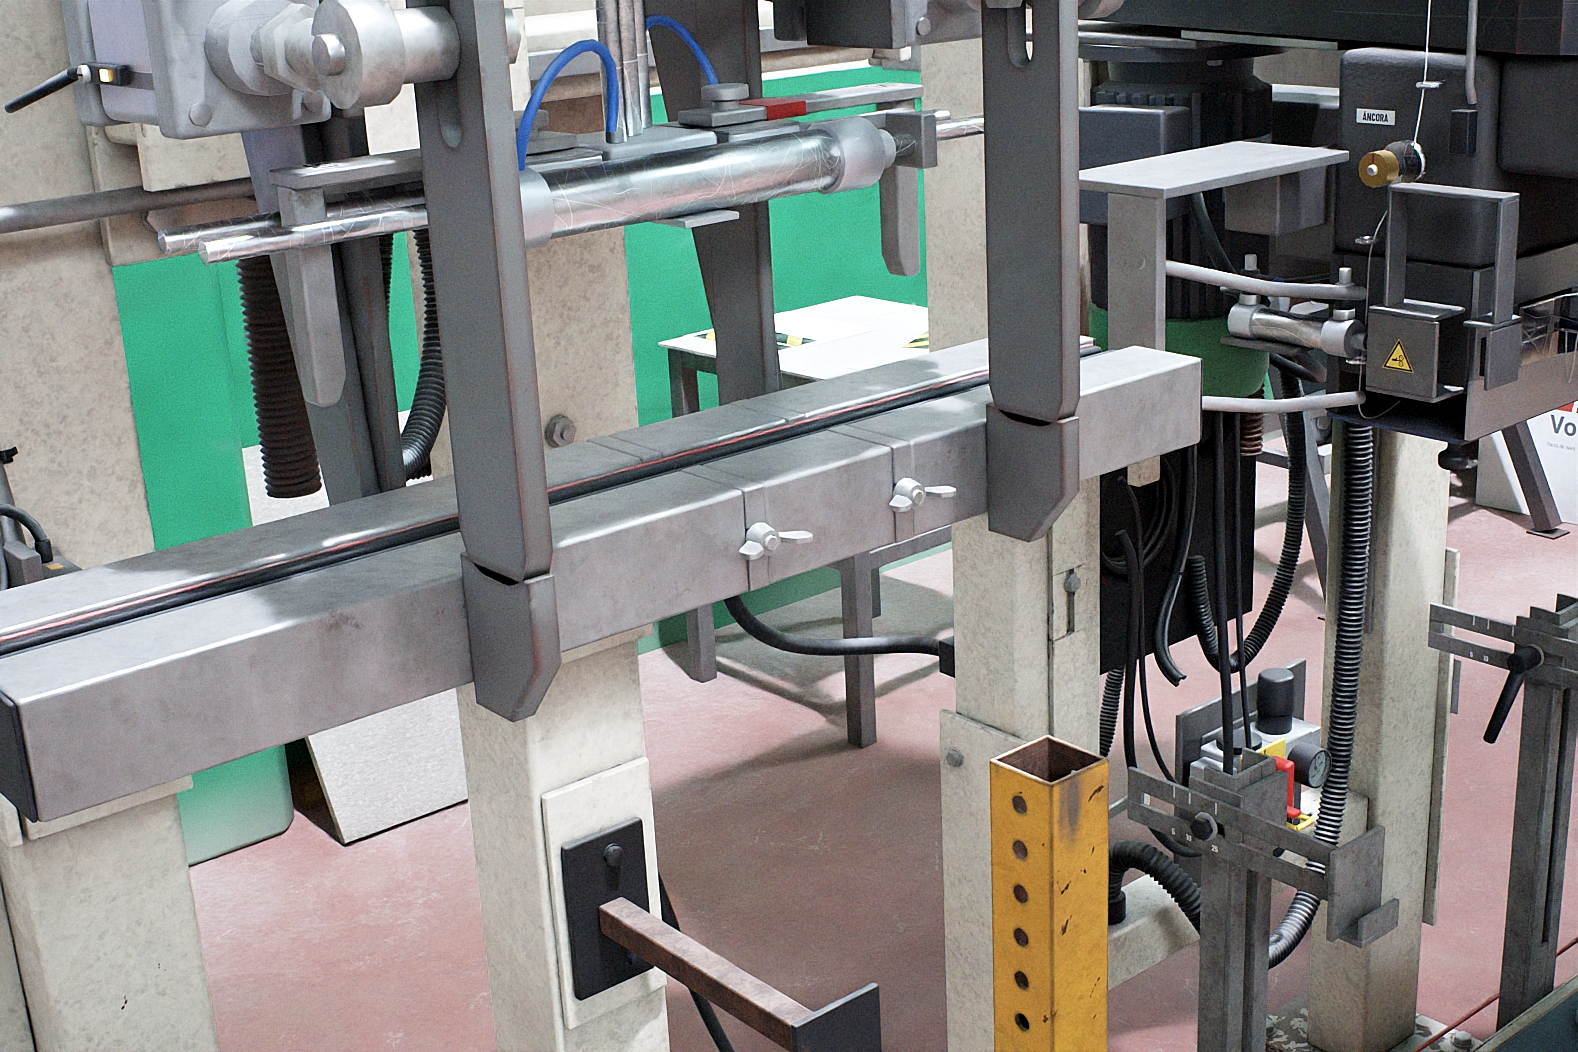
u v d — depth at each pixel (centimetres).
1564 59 105.9
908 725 326.3
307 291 64.4
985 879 179.5
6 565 94.7
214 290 274.4
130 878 119.8
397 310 314.5
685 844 289.8
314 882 283.8
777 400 84.3
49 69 105.3
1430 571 211.5
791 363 312.1
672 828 294.9
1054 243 74.4
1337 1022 226.4
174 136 61.2
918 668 349.2
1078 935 139.6
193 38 60.5
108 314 110.4
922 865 280.2
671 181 67.9
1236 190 117.6
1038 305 75.8
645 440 79.3
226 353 278.5
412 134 105.0
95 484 112.0
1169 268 106.2
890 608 378.2
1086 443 84.0
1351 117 115.4
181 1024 124.2
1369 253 115.1
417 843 294.1
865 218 374.6
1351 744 199.0
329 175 63.5
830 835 290.3
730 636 368.3
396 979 257.3
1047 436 77.1
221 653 60.1
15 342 107.3
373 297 72.5
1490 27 107.4
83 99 66.3
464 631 65.7
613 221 67.1
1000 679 172.6
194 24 60.4
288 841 296.6
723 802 302.4
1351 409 122.3
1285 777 148.5
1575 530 401.2
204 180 98.1
